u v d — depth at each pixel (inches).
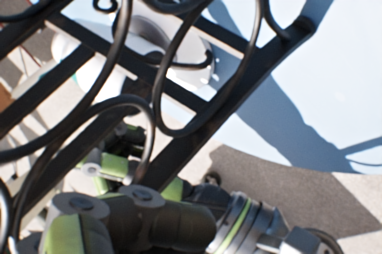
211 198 21.37
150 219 6.33
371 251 83.84
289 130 21.71
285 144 22.49
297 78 19.43
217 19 20.03
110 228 5.90
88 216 5.61
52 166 14.70
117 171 20.45
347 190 77.48
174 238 6.42
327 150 21.04
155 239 6.40
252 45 15.09
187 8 11.66
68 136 10.59
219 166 96.15
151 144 13.31
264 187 91.25
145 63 16.36
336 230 86.11
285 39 16.55
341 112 19.16
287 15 17.76
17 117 15.54
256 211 21.74
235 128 24.04
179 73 22.86
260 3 14.20
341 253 21.69
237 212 21.45
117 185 21.17
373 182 72.76
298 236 18.33
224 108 15.39
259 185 91.84
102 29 21.39
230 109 15.37
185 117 26.12
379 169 19.88
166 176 14.37
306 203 86.41
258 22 14.69
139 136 21.68
